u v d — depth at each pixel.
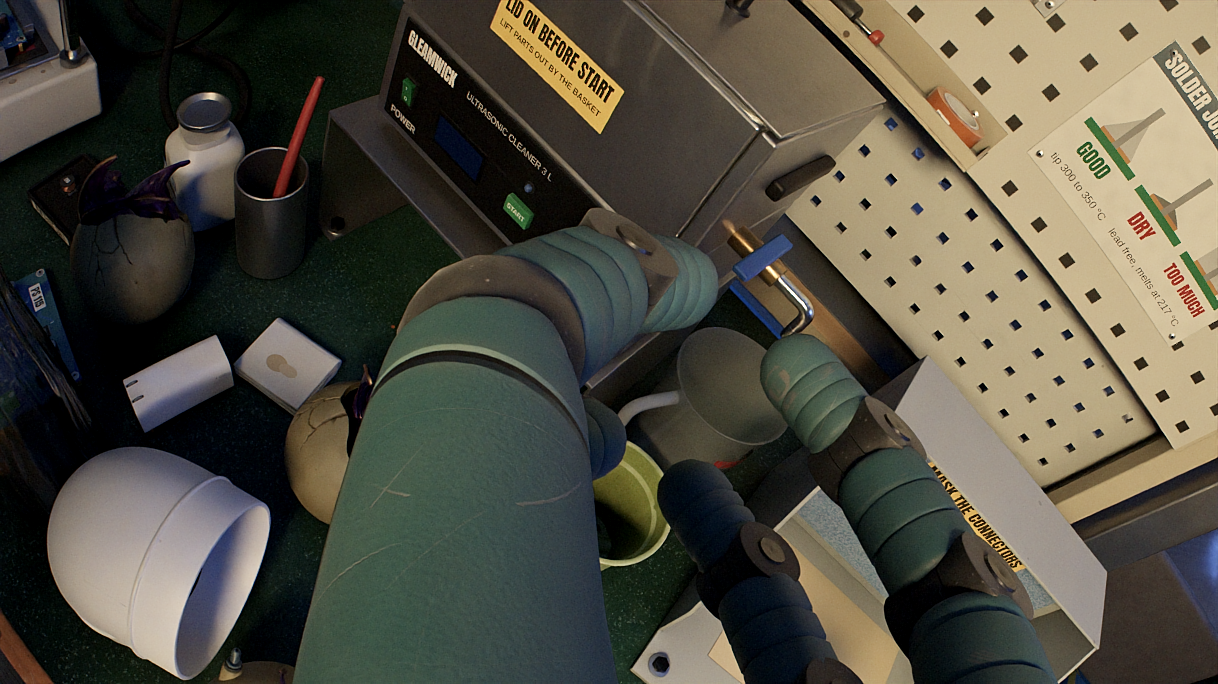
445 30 0.262
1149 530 0.660
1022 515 0.480
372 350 0.386
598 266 0.066
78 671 0.187
